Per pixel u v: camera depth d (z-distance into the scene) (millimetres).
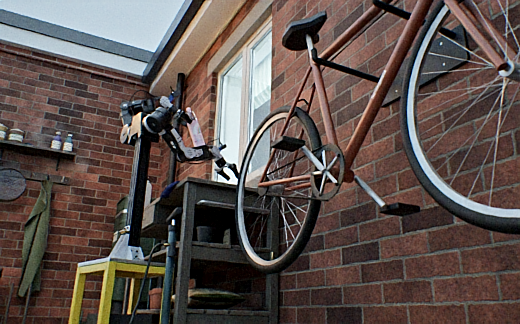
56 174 4158
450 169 1435
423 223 1491
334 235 1899
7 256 3786
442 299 1372
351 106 1960
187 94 4297
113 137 4511
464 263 1328
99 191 4293
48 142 4207
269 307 2140
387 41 1826
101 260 1982
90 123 4444
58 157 4183
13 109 4149
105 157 4415
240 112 3190
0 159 3970
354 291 1726
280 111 1849
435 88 1553
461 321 1302
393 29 1807
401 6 1790
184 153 2317
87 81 4555
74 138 4329
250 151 2056
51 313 3814
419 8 1236
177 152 2322
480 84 1394
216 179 3429
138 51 4789
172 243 1760
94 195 4261
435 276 1410
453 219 1390
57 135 4171
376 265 1648
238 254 2152
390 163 1681
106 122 4523
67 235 4050
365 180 1789
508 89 1306
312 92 1729
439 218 1438
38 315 3766
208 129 3576
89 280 4026
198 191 2151
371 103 1342
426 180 1103
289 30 1787
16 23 4273
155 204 2560
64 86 4431
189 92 4249
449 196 1042
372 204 1727
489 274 1253
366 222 1738
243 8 3376
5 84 4180
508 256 1214
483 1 1442
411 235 1527
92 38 4588
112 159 4442
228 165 2530
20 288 3695
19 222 3902
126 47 4737
